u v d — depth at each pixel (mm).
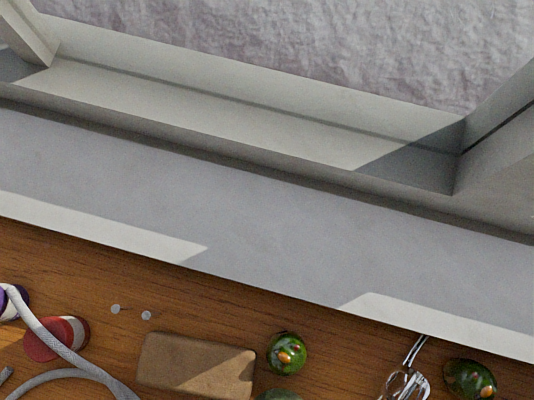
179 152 387
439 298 355
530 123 243
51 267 414
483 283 358
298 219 372
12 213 374
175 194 378
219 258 364
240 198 377
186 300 406
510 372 390
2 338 398
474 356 393
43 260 415
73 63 358
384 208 374
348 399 385
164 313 403
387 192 361
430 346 395
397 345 396
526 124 247
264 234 369
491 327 350
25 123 395
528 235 368
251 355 366
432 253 365
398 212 373
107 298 407
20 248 418
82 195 378
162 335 372
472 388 352
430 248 366
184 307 404
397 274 360
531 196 288
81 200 377
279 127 344
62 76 355
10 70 357
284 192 378
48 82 354
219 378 361
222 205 375
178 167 384
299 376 389
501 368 391
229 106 348
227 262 363
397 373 379
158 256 364
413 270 361
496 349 346
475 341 347
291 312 403
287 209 374
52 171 383
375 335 398
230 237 368
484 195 309
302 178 381
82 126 394
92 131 393
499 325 350
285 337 366
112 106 349
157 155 387
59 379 389
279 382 388
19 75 356
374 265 362
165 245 367
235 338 397
